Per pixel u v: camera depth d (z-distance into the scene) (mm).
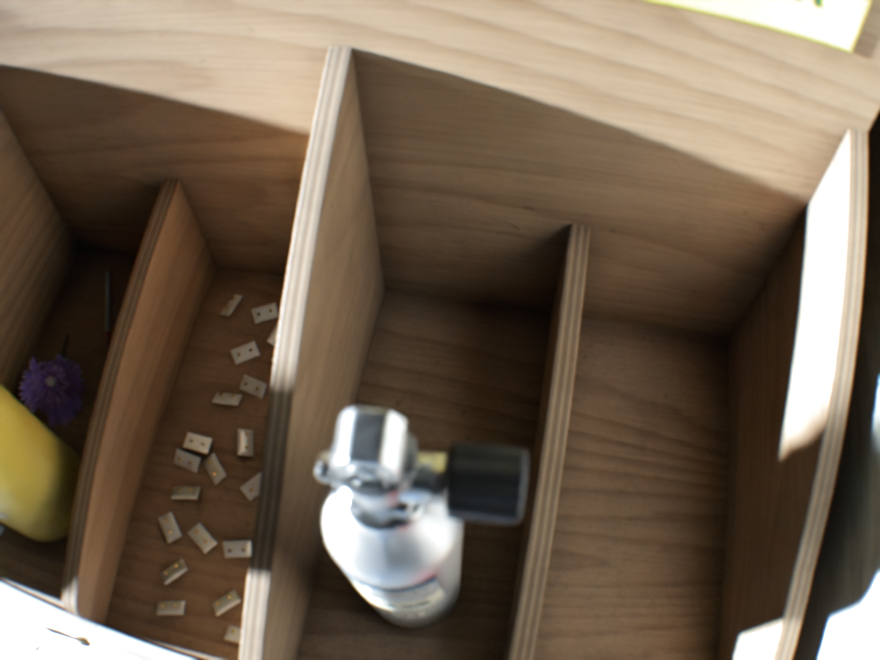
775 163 506
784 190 528
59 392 678
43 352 720
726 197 551
